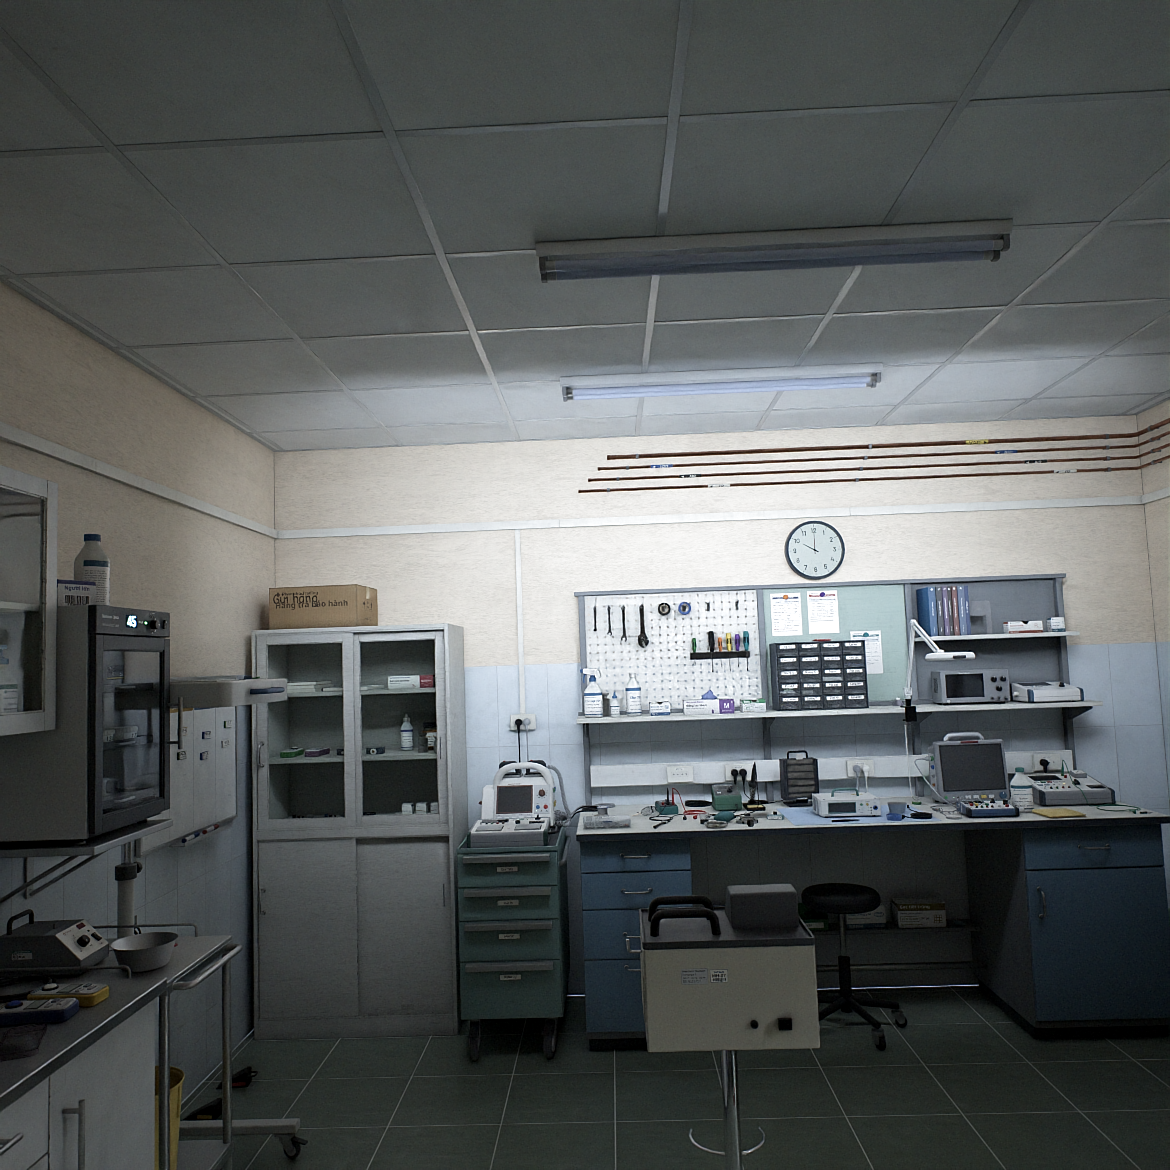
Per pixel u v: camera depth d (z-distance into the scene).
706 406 4.257
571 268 2.545
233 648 4.206
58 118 1.904
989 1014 4.129
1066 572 4.641
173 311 2.929
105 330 3.068
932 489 4.695
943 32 1.737
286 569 4.767
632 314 3.094
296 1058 3.925
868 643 4.607
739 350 3.496
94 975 2.368
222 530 4.135
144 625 2.619
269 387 3.740
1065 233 2.603
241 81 1.807
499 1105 3.440
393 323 3.098
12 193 2.190
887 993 4.428
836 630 4.617
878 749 4.599
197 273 2.660
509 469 4.772
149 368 3.460
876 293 2.989
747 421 4.553
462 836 4.435
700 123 2.004
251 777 4.353
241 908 4.181
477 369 3.609
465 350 3.388
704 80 1.856
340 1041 4.089
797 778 4.376
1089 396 4.311
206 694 2.763
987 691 4.377
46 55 1.712
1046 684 4.436
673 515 4.702
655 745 4.635
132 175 2.124
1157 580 4.567
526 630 4.703
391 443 4.739
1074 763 4.516
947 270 2.828
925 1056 3.725
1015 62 1.835
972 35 1.748
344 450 4.807
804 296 2.992
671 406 4.236
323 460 4.807
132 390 3.388
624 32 1.706
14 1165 1.726
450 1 1.610
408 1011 4.159
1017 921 3.948
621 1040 3.901
